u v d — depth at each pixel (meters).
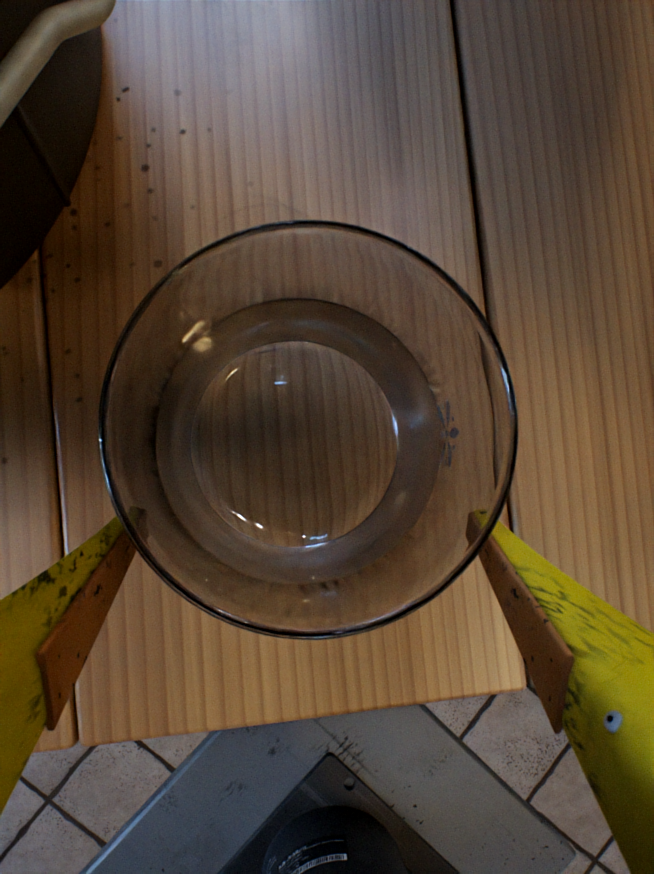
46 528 0.207
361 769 0.292
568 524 0.220
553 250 0.225
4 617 0.098
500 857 0.294
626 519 0.222
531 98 0.228
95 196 0.214
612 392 0.224
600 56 0.231
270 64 0.221
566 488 0.221
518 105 0.228
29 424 0.208
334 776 0.287
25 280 0.211
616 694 0.083
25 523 0.206
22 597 0.104
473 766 0.296
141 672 0.206
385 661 0.212
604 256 0.227
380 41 0.225
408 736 0.294
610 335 0.225
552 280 0.225
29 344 0.209
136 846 0.282
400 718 0.295
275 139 0.220
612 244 0.227
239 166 0.218
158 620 0.208
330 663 0.211
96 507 0.208
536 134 0.228
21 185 0.170
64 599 0.104
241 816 0.287
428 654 0.214
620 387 0.224
